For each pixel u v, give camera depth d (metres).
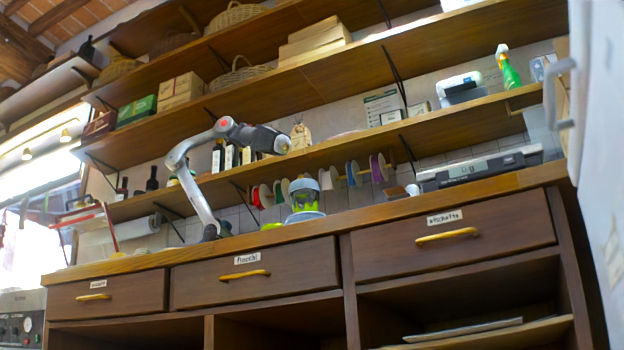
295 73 1.937
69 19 3.384
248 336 1.291
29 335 1.549
